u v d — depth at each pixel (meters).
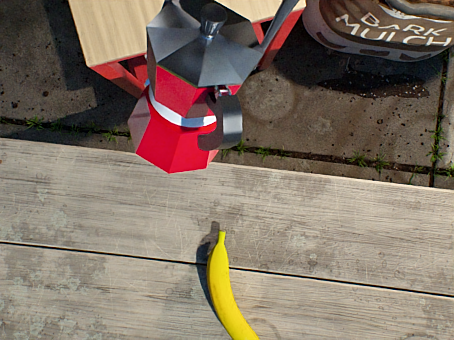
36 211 0.945
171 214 0.945
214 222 0.944
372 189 0.946
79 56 1.737
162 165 0.603
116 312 0.940
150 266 0.942
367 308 0.940
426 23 1.351
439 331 0.939
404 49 1.538
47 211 0.945
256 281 0.942
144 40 0.982
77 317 0.940
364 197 0.946
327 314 0.940
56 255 0.943
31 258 0.943
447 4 1.293
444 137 1.728
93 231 0.944
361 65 1.735
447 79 1.734
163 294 0.941
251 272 0.944
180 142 0.574
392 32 1.454
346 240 0.944
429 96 1.731
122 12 0.983
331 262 0.942
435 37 1.451
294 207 0.945
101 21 0.983
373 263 0.942
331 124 1.730
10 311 0.940
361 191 0.946
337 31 1.527
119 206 0.945
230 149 1.722
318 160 1.732
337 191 0.946
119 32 0.982
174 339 0.939
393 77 1.730
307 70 1.735
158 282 0.942
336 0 1.445
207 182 0.946
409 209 0.945
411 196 0.946
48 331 0.939
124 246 0.943
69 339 0.939
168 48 0.505
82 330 0.939
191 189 0.946
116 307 0.940
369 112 1.730
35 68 1.736
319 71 1.730
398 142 1.727
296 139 1.728
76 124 1.711
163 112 0.558
